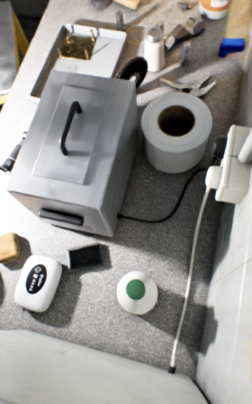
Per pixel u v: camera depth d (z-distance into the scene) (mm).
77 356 518
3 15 1198
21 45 1377
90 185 561
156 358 648
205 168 726
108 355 622
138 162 803
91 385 352
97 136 592
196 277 695
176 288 690
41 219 727
